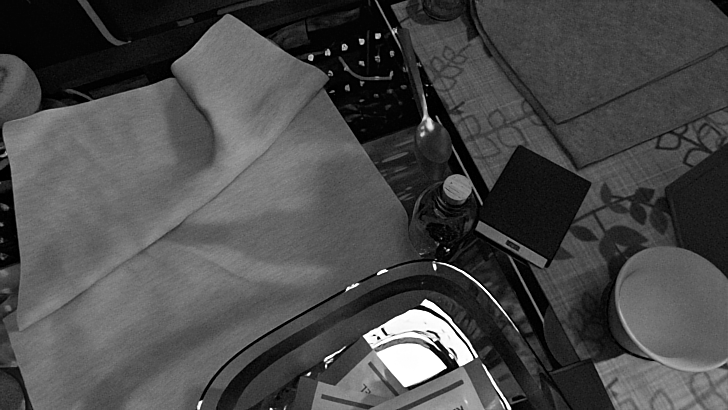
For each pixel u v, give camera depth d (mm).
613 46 405
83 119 387
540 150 378
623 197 363
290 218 356
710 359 267
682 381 315
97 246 339
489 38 412
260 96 393
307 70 398
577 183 362
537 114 390
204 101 373
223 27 416
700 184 326
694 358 272
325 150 377
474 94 397
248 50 412
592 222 355
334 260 344
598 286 338
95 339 323
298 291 336
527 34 410
